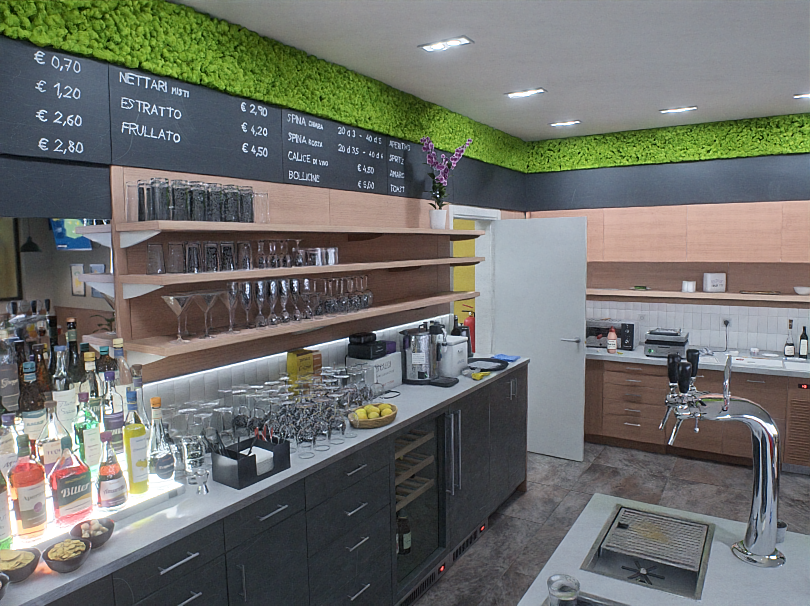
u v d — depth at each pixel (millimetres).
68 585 1349
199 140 2334
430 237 3974
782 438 4228
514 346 4901
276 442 2112
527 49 2825
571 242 4540
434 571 2987
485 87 3517
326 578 2222
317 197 2970
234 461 1887
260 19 2391
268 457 2003
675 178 4753
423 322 3809
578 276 4530
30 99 1776
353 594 2376
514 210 5293
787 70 3142
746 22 2450
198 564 1702
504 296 4918
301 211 2873
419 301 3430
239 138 2512
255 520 1896
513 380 3819
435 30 2559
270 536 1957
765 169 4386
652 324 5266
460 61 3006
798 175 4267
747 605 1218
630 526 1598
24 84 1758
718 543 1485
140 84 2099
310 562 2138
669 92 3644
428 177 3913
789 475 4237
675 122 4569
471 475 3317
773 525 1375
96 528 1502
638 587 1305
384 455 2540
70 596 1372
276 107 2693
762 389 4280
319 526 2177
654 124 4649
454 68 3126
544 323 4727
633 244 4982
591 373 5002
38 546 1472
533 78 3330
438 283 4093
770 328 4739
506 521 3671
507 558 3228
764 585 1288
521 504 3910
